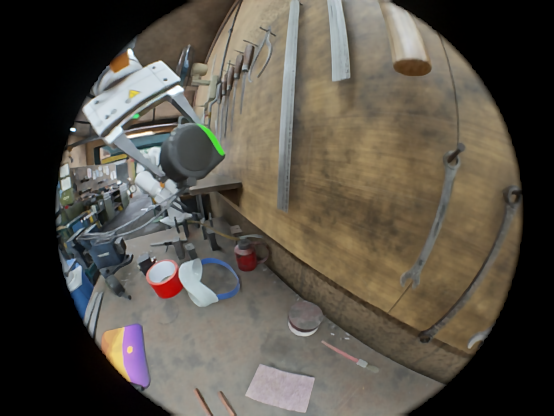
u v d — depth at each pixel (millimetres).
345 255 198
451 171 63
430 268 101
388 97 99
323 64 137
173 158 97
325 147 186
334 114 159
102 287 148
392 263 141
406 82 74
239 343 199
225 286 345
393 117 104
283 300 325
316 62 143
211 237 470
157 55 695
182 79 527
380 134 123
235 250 402
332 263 220
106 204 1717
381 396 68
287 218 288
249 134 342
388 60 74
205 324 222
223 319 247
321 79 151
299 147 223
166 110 3118
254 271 419
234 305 292
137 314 161
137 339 105
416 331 124
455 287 71
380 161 133
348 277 199
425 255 90
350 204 177
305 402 83
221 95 448
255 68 261
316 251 244
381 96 104
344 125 154
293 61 147
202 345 171
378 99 108
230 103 422
